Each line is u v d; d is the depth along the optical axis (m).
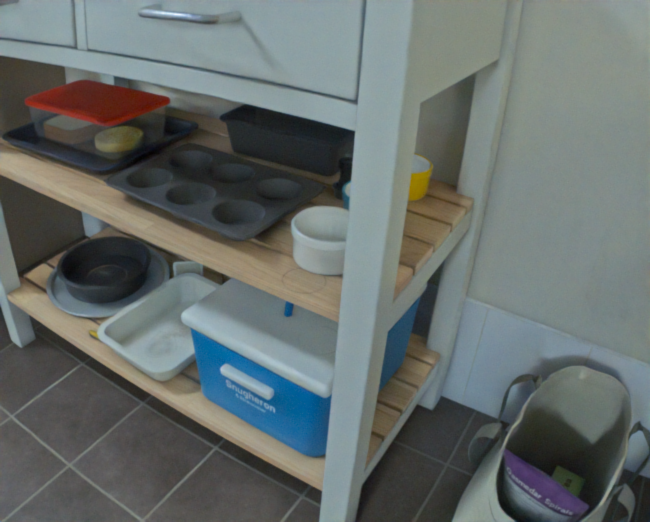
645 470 0.988
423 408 1.151
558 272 0.933
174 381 0.967
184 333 1.068
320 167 0.914
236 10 0.529
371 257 0.576
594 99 0.779
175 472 0.979
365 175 0.537
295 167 0.940
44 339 1.241
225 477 0.981
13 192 1.355
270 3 0.507
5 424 1.021
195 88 0.603
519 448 1.002
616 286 0.885
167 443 1.033
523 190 0.904
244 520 0.909
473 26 0.628
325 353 0.798
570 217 0.880
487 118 0.826
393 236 0.572
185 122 1.051
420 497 0.967
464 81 0.875
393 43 0.464
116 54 0.651
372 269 0.582
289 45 0.518
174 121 1.062
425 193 0.885
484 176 0.870
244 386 0.823
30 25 0.703
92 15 0.633
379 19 0.460
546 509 0.652
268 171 0.860
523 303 0.995
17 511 0.863
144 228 0.762
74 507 0.890
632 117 0.759
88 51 0.668
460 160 0.941
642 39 0.702
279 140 0.921
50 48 0.704
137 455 1.002
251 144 0.955
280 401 0.814
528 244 0.941
